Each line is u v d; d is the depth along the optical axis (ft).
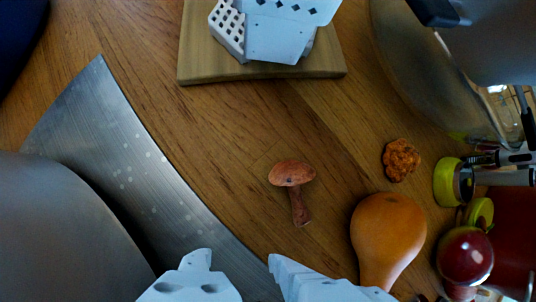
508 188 0.542
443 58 0.748
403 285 0.516
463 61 0.342
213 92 0.523
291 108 0.550
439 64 0.728
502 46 0.210
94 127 0.437
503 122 2.767
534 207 0.343
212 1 0.524
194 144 0.493
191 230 0.444
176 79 0.512
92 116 0.440
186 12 0.504
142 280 0.293
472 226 0.446
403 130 0.608
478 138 0.713
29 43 0.386
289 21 0.275
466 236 0.421
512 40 0.178
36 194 0.184
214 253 0.443
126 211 0.420
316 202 0.518
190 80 0.483
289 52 0.364
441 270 0.458
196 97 0.513
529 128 0.273
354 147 0.563
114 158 0.436
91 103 0.444
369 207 0.409
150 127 0.480
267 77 0.540
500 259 0.415
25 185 0.171
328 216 0.517
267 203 0.498
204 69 0.482
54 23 0.458
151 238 0.421
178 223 0.441
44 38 0.441
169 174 0.458
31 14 0.341
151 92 0.494
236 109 0.525
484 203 0.481
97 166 0.423
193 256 0.244
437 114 0.661
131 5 0.527
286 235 0.491
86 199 0.301
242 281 0.440
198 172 0.483
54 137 0.402
